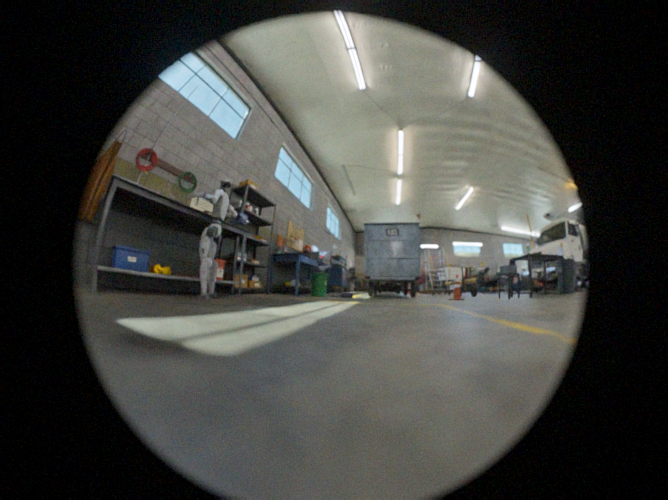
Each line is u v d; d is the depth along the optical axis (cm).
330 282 672.0
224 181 165.9
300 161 516.0
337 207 939.4
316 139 491.9
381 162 605.4
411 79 243.9
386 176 697.6
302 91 305.4
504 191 579.2
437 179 670.4
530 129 206.0
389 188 794.6
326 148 537.3
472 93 215.5
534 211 596.8
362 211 1071.0
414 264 409.9
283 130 403.6
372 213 1097.9
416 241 414.3
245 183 272.1
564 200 352.8
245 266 320.9
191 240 207.1
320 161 609.7
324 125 432.2
